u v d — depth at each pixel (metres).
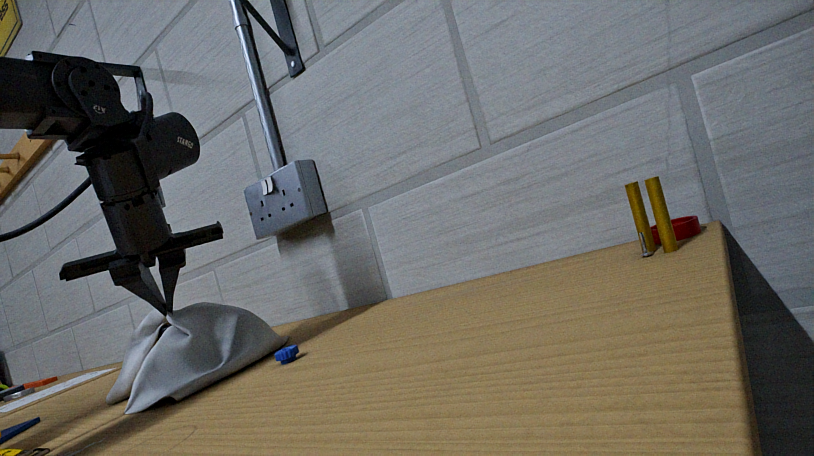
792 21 0.400
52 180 1.369
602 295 0.327
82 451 0.382
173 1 0.898
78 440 0.430
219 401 0.397
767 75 0.415
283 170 0.728
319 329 0.627
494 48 0.553
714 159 0.447
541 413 0.186
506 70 0.549
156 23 0.942
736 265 0.450
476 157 0.589
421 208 0.645
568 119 0.519
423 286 0.663
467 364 0.278
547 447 0.160
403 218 0.665
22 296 1.685
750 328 0.450
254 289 0.886
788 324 0.433
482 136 0.580
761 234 0.434
